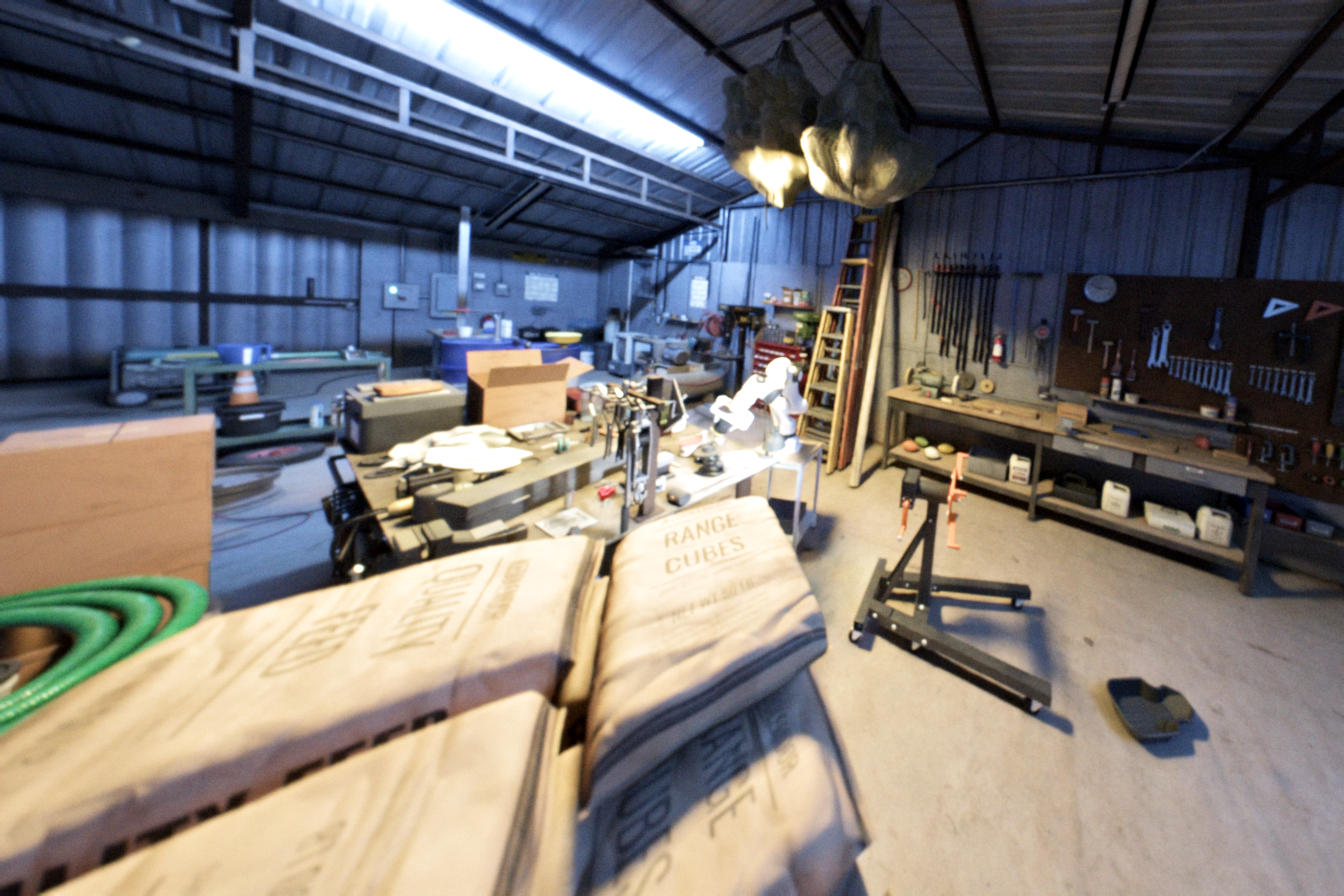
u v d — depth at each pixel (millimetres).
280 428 2774
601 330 7105
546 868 426
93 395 3382
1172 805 1193
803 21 2844
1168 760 1320
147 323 3872
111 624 1081
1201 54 2120
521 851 382
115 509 1283
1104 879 1016
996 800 1161
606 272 7321
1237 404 2670
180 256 3980
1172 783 1253
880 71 2122
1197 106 2536
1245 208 2744
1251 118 2384
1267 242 2685
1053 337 3270
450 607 596
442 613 582
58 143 3165
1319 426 2467
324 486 2395
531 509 1323
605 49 2878
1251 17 1821
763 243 5274
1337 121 2266
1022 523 2811
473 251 5850
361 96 3015
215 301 4156
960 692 1486
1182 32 2049
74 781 368
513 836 381
